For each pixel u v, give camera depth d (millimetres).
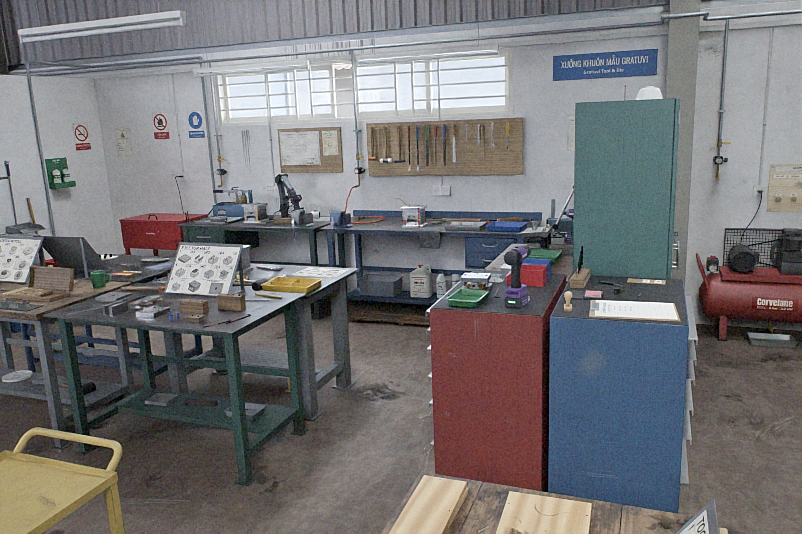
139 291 3925
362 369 4763
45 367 3666
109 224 7407
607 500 2617
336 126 6218
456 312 2668
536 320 2554
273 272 4359
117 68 6909
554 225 4336
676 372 2411
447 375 2745
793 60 4799
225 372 4790
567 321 2516
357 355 5048
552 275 3154
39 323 3605
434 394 2787
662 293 2775
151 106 6930
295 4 6247
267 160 6569
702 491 3090
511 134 5605
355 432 3814
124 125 7112
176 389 4345
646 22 5046
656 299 2693
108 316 3431
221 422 3646
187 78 6695
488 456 2759
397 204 6169
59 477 2055
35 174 6501
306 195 6497
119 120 7121
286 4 6280
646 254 3076
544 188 5647
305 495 3196
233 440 3781
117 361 4664
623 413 2516
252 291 3813
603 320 2467
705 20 4883
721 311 5008
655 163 2976
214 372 4799
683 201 4941
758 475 3202
